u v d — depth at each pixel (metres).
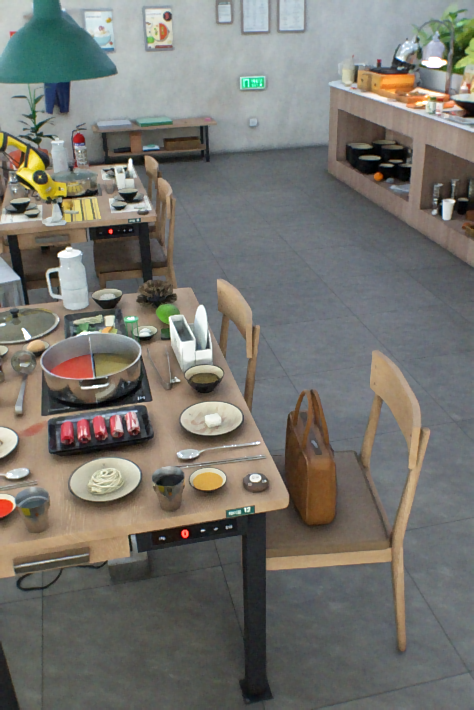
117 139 8.041
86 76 1.557
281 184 6.995
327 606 2.209
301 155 8.196
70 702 1.923
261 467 1.665
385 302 4.324
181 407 1.914
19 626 2.166
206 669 2.012
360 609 2.194
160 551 2.451
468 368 3.556
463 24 5.937
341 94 6.724
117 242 4.081
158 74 7.821
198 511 1.530
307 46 8.039
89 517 1.520
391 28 8.152
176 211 6.232
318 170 7.497
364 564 2.367
